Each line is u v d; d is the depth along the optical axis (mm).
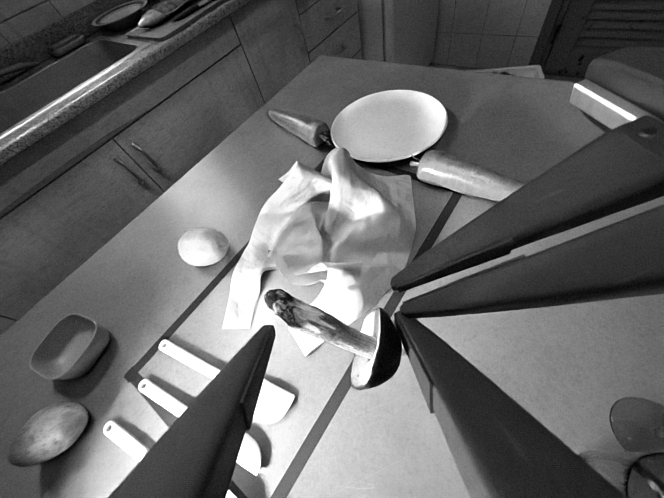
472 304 105
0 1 935
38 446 380
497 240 112
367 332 133
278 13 1168
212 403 86
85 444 422
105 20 1090
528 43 1727
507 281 103
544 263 100
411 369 386
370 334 129
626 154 105
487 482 57
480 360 375
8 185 759
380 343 106
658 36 1434
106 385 465
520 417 69
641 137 106
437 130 602
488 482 57
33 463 384
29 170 778
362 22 1587
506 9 1670
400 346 114
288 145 716
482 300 104
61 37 1059
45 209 838
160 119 980
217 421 79
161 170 1051
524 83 657
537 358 363
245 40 1104
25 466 385
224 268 545
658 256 87
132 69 842
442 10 1851
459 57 1997
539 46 1704
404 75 779
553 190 111
